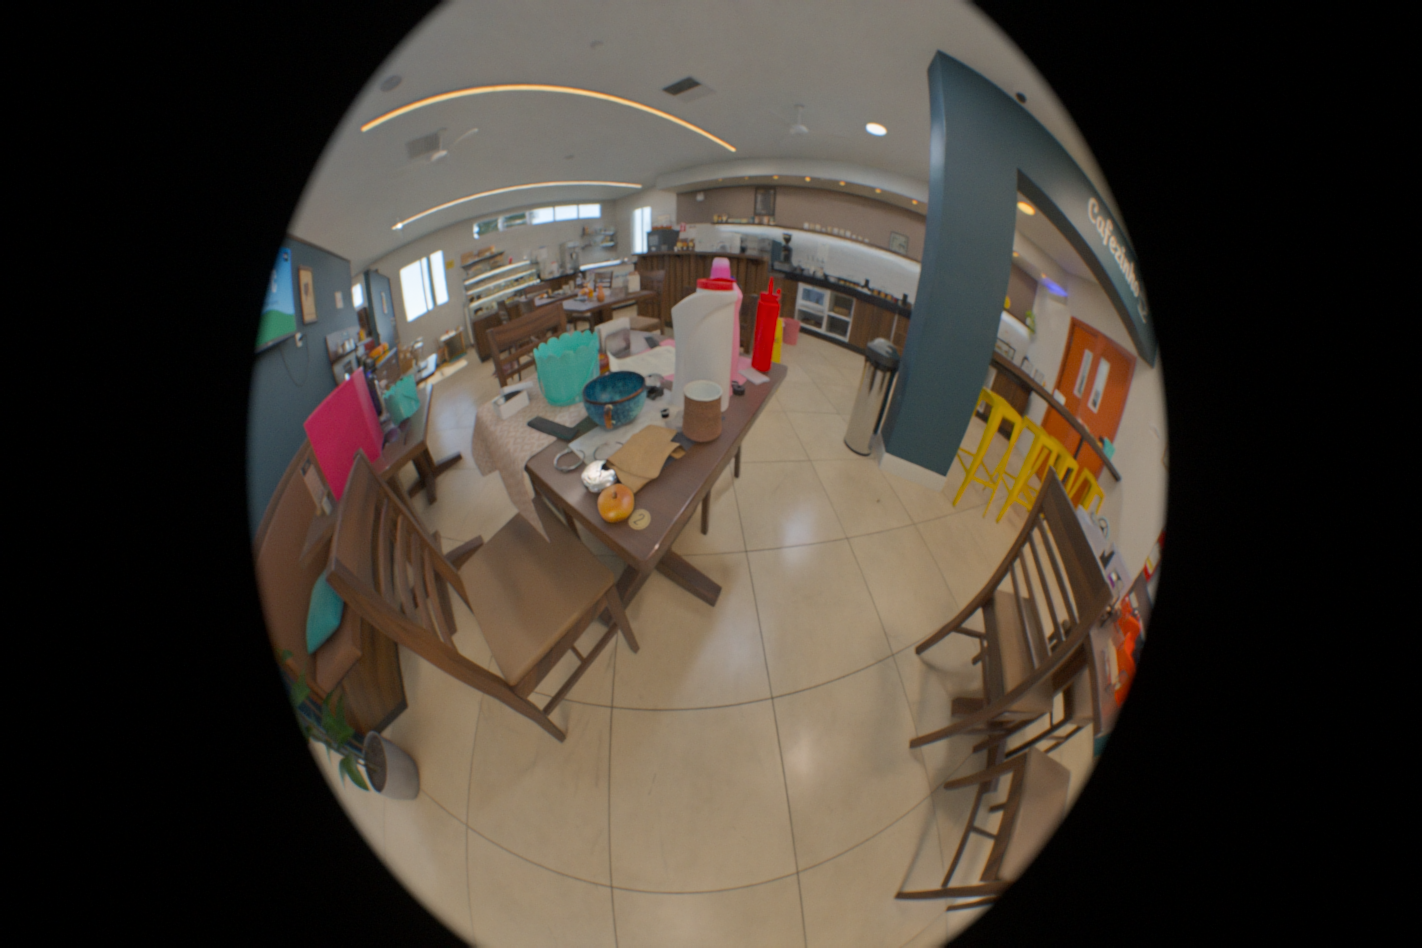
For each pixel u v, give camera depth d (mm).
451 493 1355
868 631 940
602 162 3227
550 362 557
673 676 845
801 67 941
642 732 687
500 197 3108
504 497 1397
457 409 2258
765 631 981
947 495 1557
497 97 713
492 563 598
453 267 3481
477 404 2318
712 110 1895
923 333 1217
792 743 662
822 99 1302
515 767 477
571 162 2865
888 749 568
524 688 425
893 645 872
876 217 3093
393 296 2361
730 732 705
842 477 1677
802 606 1055
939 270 987
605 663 849
